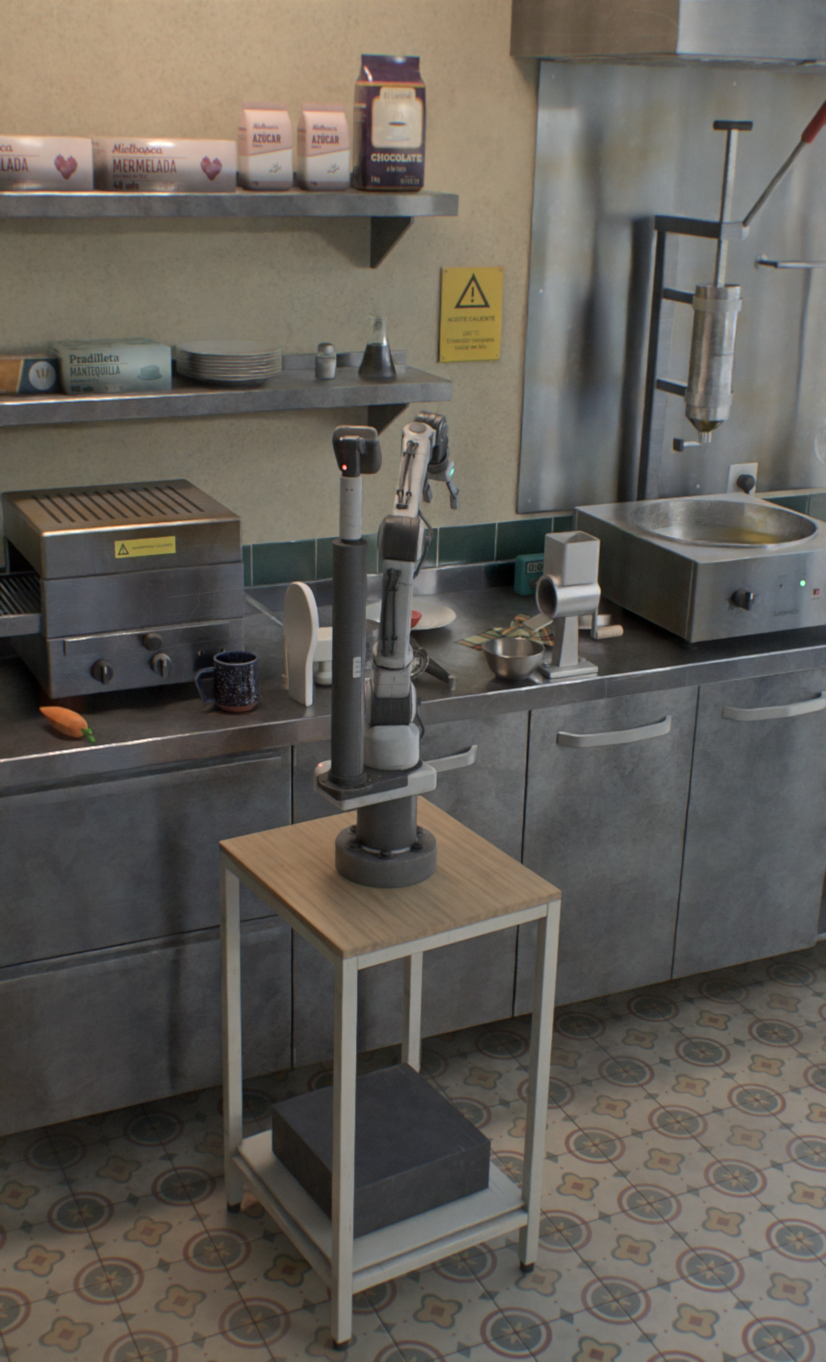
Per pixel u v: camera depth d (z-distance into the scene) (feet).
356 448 7.659
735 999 12.391
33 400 9.605
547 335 11.786
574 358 11.947
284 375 10.740
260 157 9.961
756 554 10.815
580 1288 9.306
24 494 9.952
